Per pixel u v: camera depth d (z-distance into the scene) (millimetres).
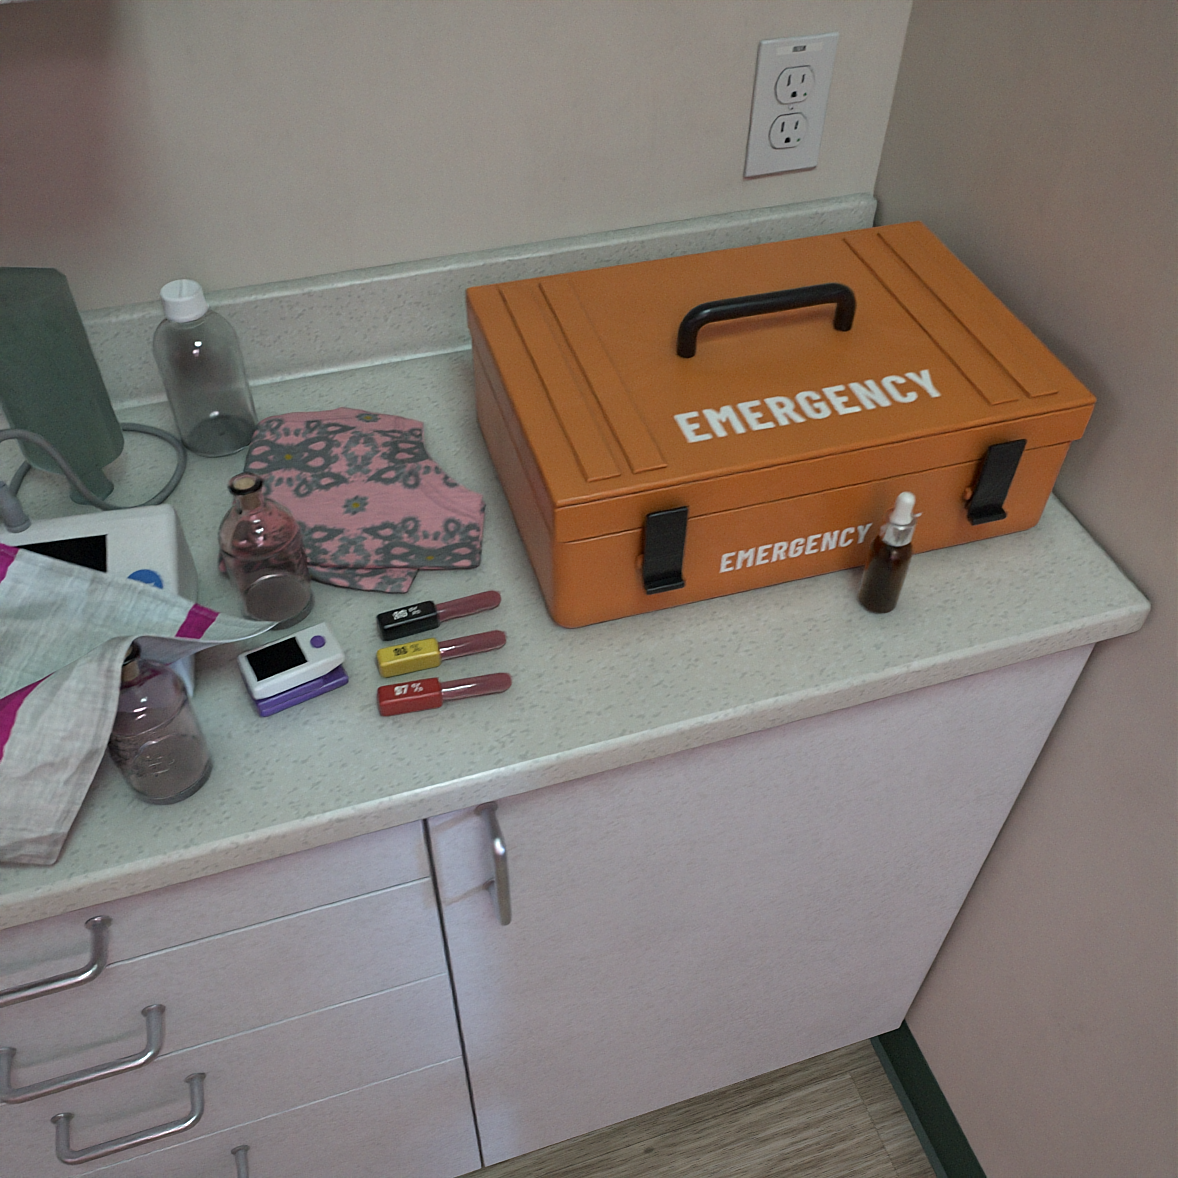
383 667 735
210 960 787
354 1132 1078
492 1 829
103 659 605
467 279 960
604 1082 1193
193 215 870
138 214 857
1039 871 1028
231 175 858
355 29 813
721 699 737
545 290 842
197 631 704
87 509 853
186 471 885
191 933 756
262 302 916
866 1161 1368
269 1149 1044
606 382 765
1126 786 884
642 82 907
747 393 762
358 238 925
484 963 918
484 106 881
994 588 809
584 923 924
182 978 792
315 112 845
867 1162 1367
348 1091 1011
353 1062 971
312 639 723
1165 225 726
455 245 956
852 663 759
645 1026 1120
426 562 805
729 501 729
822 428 737
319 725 718
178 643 643
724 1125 1395
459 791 693
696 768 809
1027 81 820
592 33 868
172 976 786
